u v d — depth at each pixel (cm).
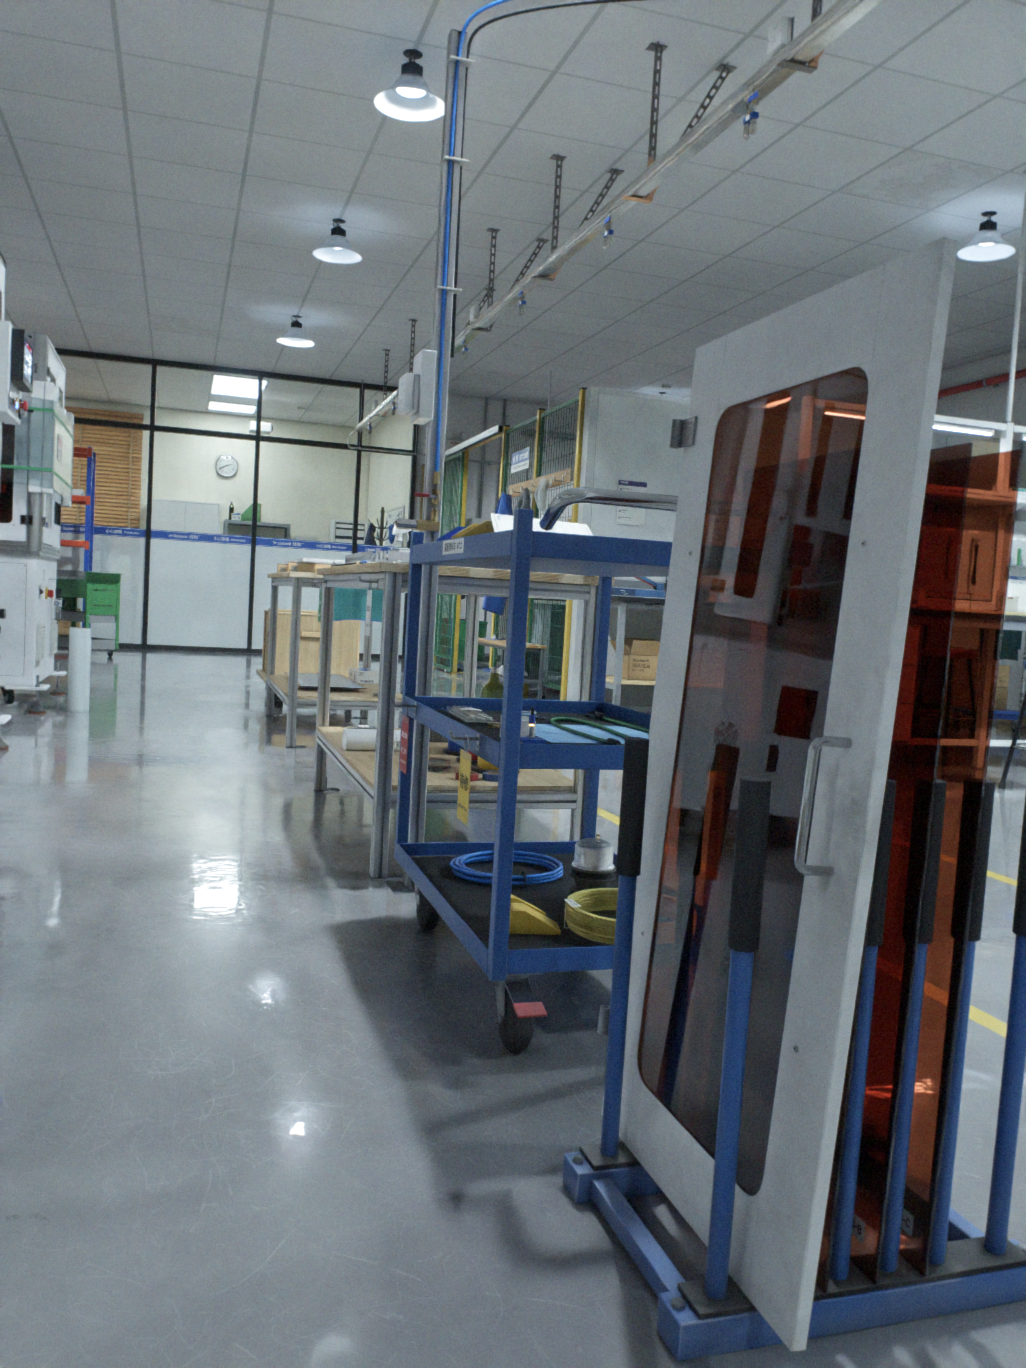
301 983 197.7
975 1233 122.3
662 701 137.0
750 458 122.7
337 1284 111.8
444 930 234.5
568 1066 168.7
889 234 640.6
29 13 442.8
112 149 580.6
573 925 190.4
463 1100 155.1
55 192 650.6
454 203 255.3
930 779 106.6
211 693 717.2
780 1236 101.6
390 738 271.3
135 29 451.7
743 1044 103.6
